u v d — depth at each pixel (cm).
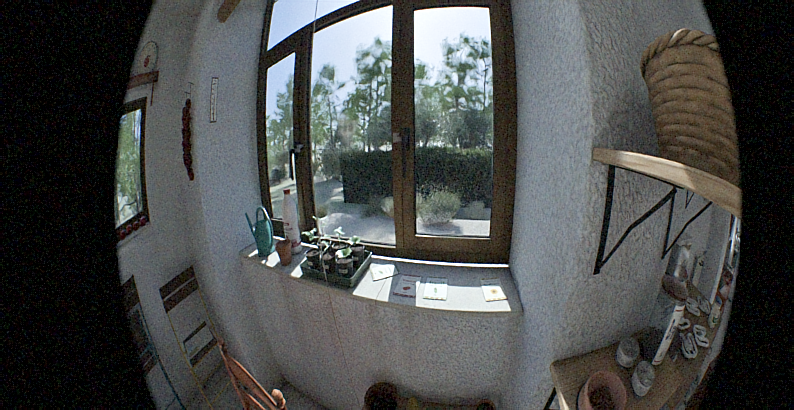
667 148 11.6
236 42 60.7
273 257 80.5
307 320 77.3
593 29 21.1
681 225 36.2
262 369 82.8
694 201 30.2
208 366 62.6
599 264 28.0
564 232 34.8
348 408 89.0
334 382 84.8
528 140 58.3
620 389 17.8
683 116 6.7
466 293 66.1
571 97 29.9
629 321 28.9
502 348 62.1
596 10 19.9
